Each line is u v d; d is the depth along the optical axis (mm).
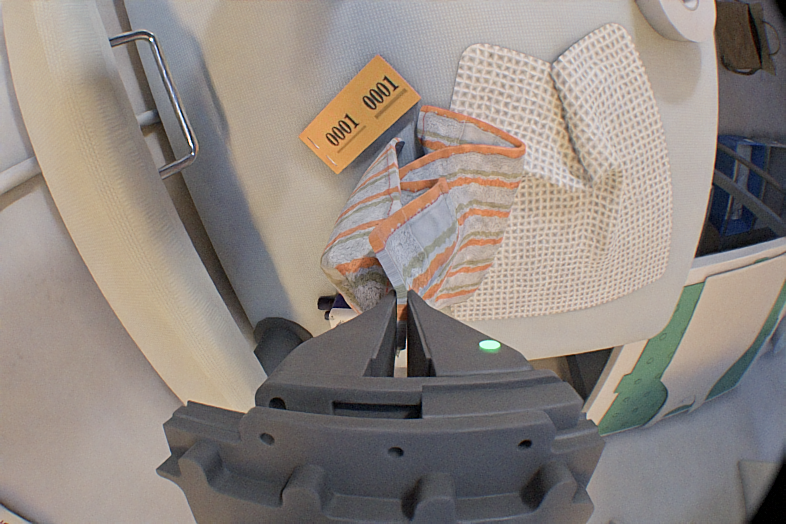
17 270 206
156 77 308
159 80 308
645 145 180
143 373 327
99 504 216
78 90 151
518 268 293
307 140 288
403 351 406
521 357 53
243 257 404
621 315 271
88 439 236
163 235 211
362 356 66
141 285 212
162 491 301
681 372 343
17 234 208
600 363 737
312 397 54
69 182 184
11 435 161
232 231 387
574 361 726
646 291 243
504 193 239
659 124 163
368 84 245
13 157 203
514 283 303
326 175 313
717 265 236
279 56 263
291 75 270
